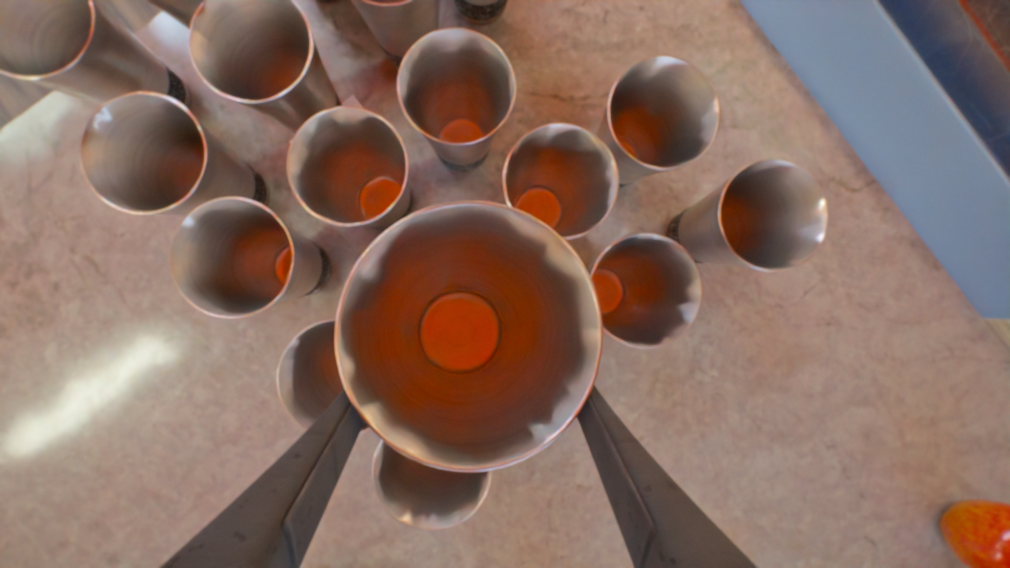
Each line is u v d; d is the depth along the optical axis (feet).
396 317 0.469
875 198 1.131
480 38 0.774
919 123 1.159
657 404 1.094
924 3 0.988
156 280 1.032
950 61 1.018
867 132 1.291
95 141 0.748
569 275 0.380
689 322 0.785
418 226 0.359
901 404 1.129
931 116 1.125
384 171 1.011
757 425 1.108
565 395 0.367
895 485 1.126
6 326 1.013
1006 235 1.161
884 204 1.133
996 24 0.939
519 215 0.358
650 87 0.869
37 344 1.016
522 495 1.074
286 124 0.902
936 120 1.121
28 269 1.017
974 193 1.159
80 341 1.021
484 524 1.068
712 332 1.104
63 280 1.021
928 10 0.990
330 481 0.271
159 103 0.760
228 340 1.040
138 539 1.024
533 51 1.087
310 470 0.248
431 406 0.425
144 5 3.697
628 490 0.252
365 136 0.844
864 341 1.126
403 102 0.769
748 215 0.971
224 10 0.772
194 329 1.036
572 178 0.939
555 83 1.089
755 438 1.107
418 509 0.796
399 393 0.397
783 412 1.112
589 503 1.082
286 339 1.047
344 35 1.062
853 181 1.129
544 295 0.444
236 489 1.037
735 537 1.101
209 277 0.810
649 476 0.256
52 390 1.017
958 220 1.239
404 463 0.882
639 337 0.835
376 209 1.043
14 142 1.018
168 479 1.029
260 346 1.043
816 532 1.113
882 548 1.122
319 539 1.046
